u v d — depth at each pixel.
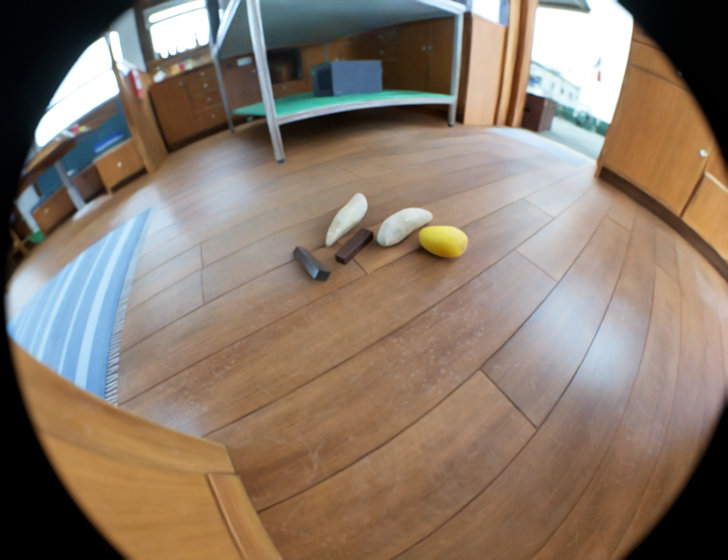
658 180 0.631
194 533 0.101
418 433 0.279
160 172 1.362
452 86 1.223
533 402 0.288
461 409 0.296
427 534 0.186
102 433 0.083
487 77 1.307
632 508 0.127
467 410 0.294
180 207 0.785
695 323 0.309
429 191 0.713
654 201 0.727
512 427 0.269
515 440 0.256
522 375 0.320
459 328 0.385
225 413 0.291
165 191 0.979
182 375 0.326
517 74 1.327
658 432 0.190
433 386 0.322
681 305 0.360
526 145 1.256
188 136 1.961
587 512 0.156
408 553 0.171
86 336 0.354
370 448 0.268
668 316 0.346
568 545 0.132
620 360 0.304
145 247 0.609
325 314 0.414
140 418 0.135
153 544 0.058
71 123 0.986
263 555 0.141
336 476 0.242
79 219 1.138
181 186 0.978
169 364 0.338
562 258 0.498
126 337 0.369
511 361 0.338
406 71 1.624
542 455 0.233
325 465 0.252
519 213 0.634
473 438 0.267
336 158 0.957
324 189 0.743
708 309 0.326
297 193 0.737
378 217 0.613
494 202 0.673
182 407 0.288
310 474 0.243
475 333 0.377
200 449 0.196
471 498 0.212
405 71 1.632
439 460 0.252
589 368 0.308
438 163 0.892
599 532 0.126
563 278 0.453
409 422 0.290
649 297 0.394
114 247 0.639
